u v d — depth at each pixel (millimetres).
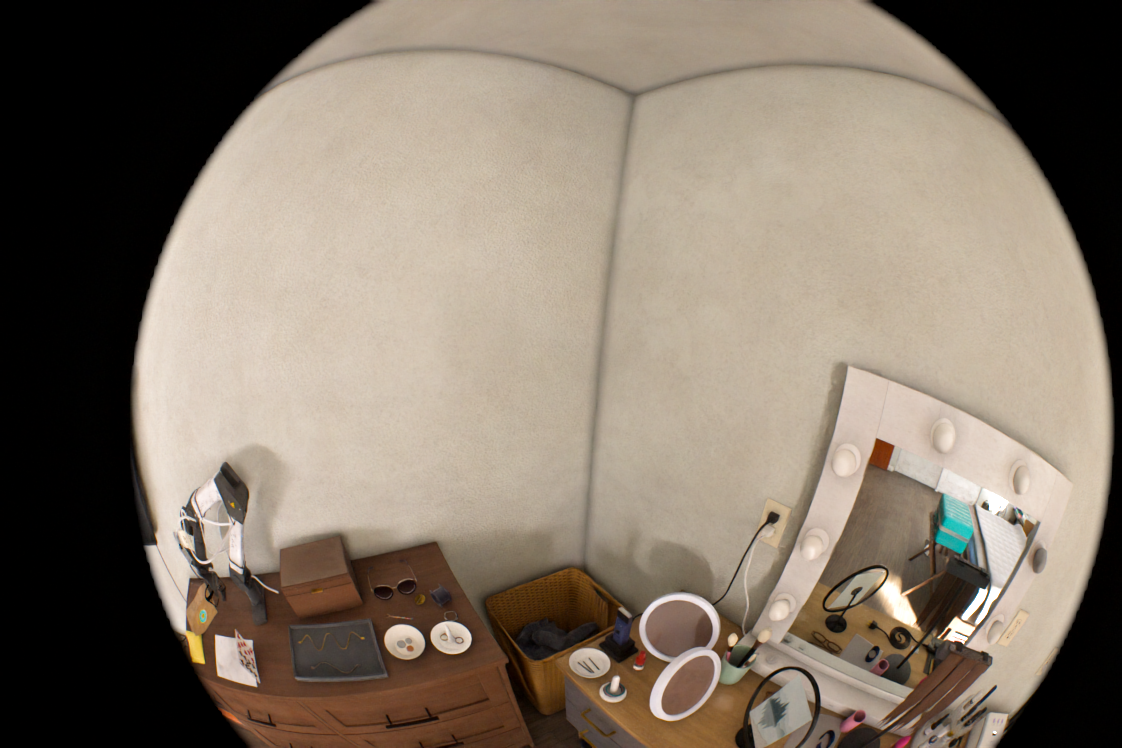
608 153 890
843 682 559
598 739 719
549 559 1305
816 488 696
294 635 372
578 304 1047
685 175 793
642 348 1032
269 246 333
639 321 1024
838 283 581
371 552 793
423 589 745
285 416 528
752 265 727
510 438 1040
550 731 1000
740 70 508
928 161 271
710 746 483
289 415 538
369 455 743
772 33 251
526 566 1236
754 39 312
